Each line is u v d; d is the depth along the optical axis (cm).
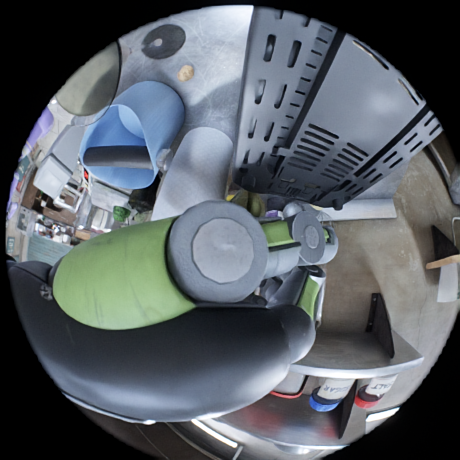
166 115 14.4
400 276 23.9
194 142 21.9
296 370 18.4
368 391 8.6
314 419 13.3
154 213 19.9
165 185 20.5
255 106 6.4
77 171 90.8
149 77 9.6
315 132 7.1
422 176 18.3
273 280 9.0
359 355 16.0
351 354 17.6
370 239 33.5
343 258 38.1
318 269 6.4
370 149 6.3
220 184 23.7
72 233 186.1
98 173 16.7
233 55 8.2
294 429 11.4
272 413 20.4
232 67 10.4
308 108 5.6
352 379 13.6
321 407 13.4
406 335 15.0
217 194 23.0
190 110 18.7
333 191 13.5
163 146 16.9
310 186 15.0
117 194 35.0
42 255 104.9
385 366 8.3
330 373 14.6
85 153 11.2
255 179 14.4
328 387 15.5
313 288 5.1
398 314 20.6
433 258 14.5
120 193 35.9
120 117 15.7
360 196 35.0
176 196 19.2
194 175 20.4
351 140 6.4
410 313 17.1
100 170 17.0
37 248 90.1
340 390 13.3
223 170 24.4
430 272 14.7
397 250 26.4
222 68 10.6
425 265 17.1
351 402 11.8
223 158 24.3
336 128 6.1
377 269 30.1
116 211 42.6
